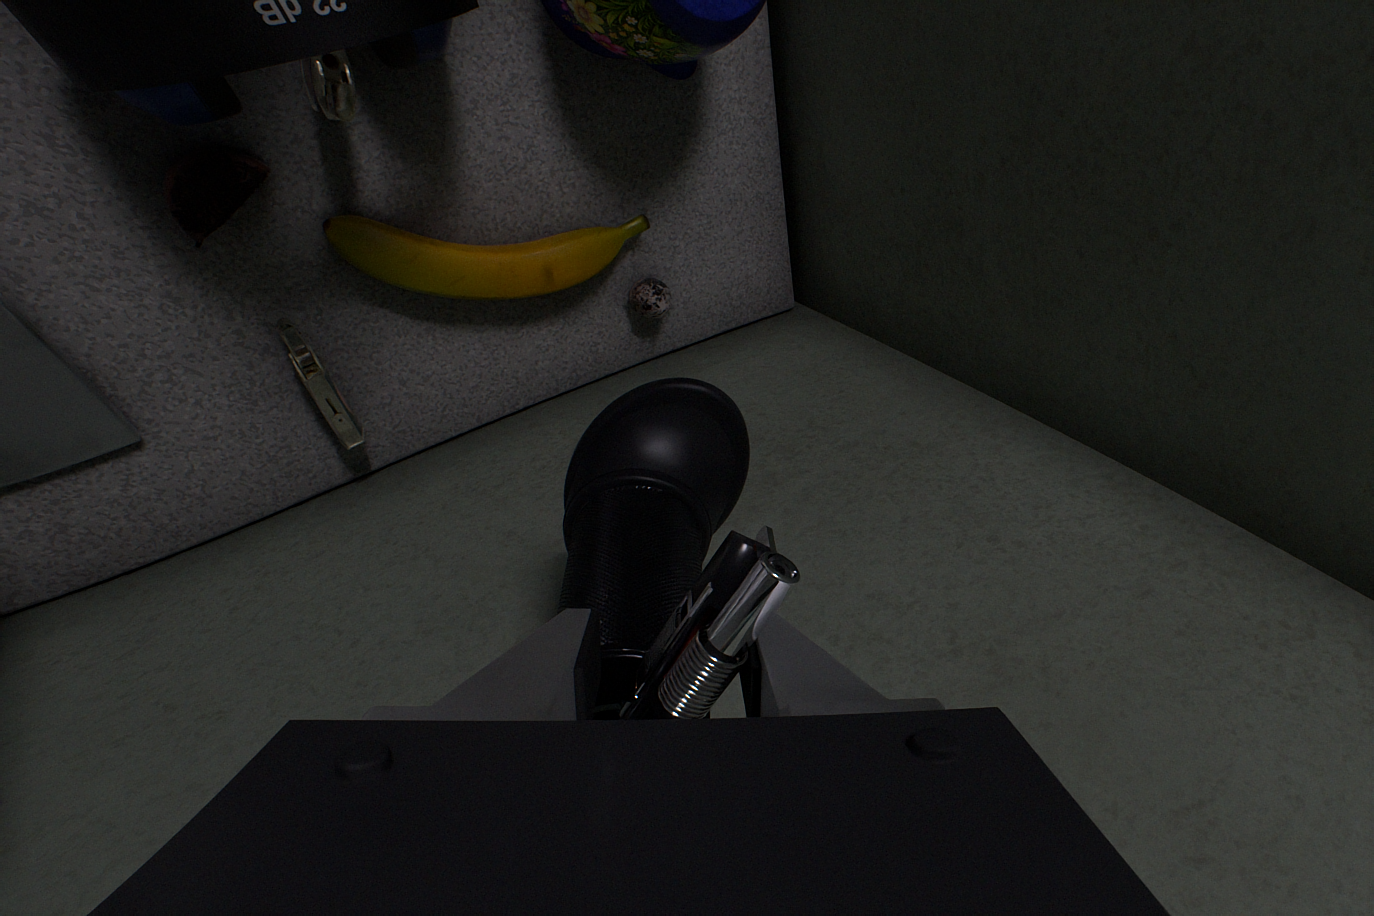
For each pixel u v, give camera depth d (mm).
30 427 291
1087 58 322
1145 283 360
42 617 321
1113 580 354
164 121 282
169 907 53
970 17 355
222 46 206
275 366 353
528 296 411
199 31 202
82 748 265
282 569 352
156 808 246
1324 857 246
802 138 497
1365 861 244
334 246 335
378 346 386
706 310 529
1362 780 269
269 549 364
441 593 341
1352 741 283
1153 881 242
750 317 558
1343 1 238
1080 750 283
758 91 470
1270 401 339
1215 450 375
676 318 515
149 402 321
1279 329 320
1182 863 247
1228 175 303
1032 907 70
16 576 315
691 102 444
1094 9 307
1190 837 254
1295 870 243
